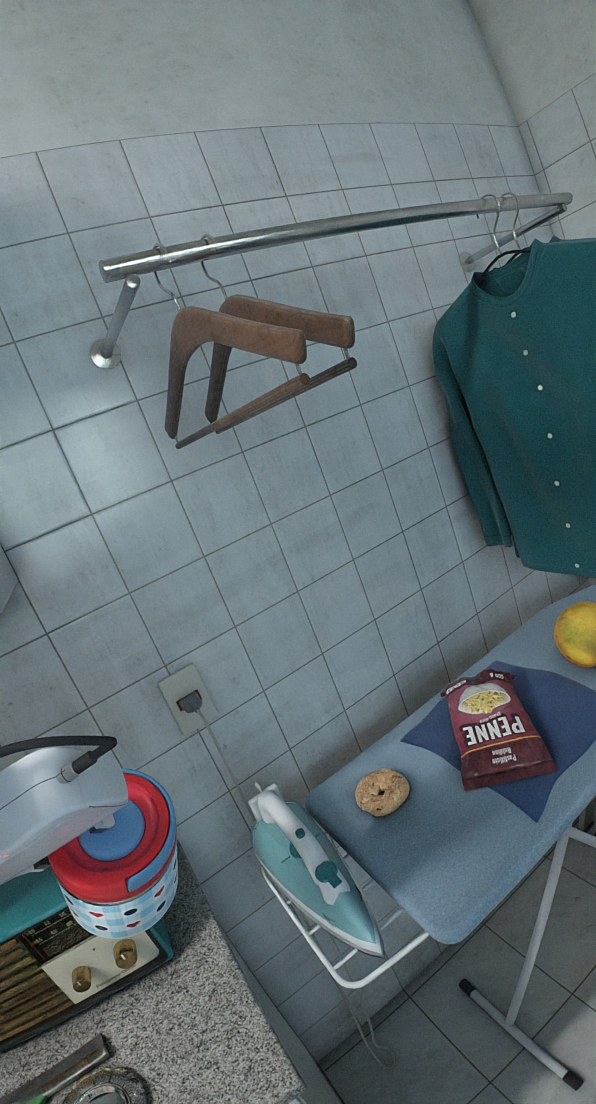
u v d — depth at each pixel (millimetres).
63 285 749
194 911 707
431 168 1086
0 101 678
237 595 917
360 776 866
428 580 1134
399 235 1049
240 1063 473
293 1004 1031
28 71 691
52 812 288
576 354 773
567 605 1123
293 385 438
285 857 686
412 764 844
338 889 596
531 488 991
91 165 753
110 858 377
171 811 413
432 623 1147
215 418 797
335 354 988
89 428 782
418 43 1057
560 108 1116
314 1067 917
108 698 818
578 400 813
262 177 893
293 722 987
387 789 780
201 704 857
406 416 1080
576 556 964
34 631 760
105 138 759
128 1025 555
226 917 940
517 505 1028
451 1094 904
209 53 827
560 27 999
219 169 853
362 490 1035
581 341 756
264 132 889
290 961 1019
